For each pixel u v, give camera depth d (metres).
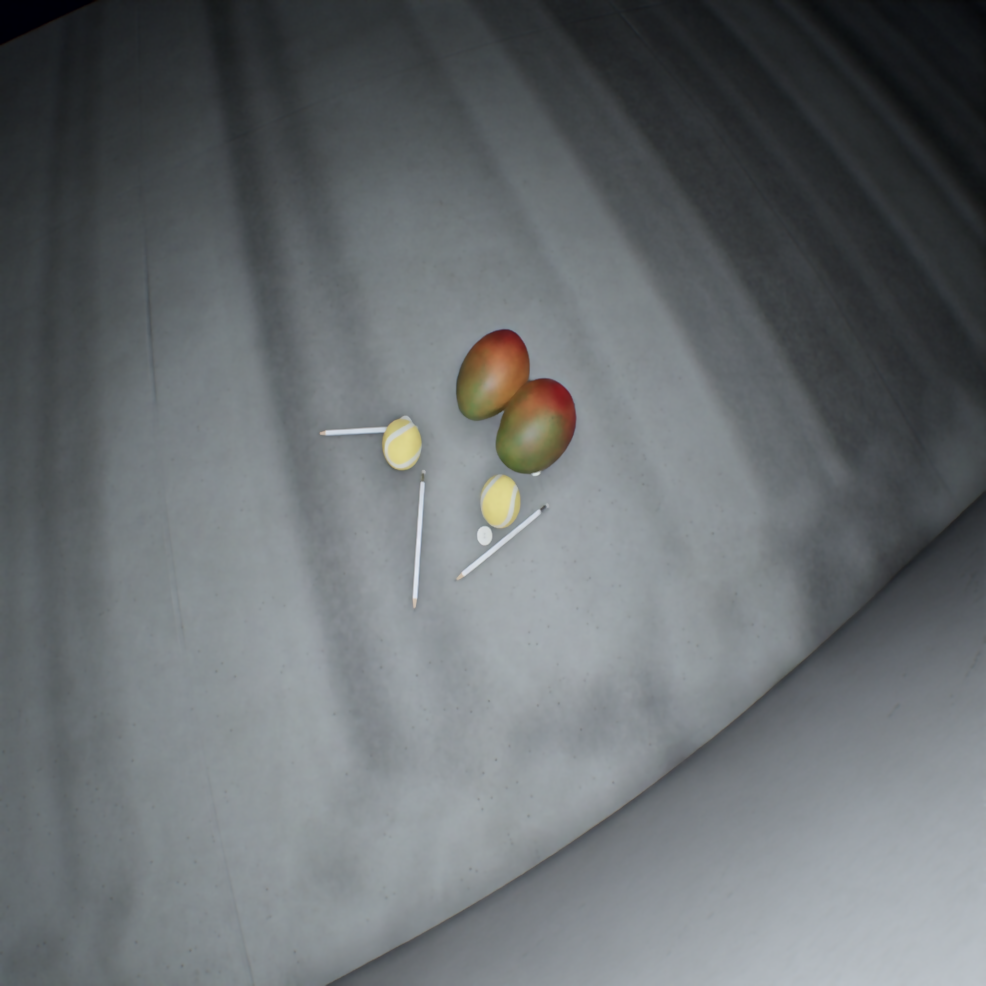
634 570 0.719
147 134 1.044
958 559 0.582
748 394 0.818
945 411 0.819
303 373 0.819
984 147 1.106
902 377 0.841
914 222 0.987
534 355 0.832
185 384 0.813
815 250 0.939
